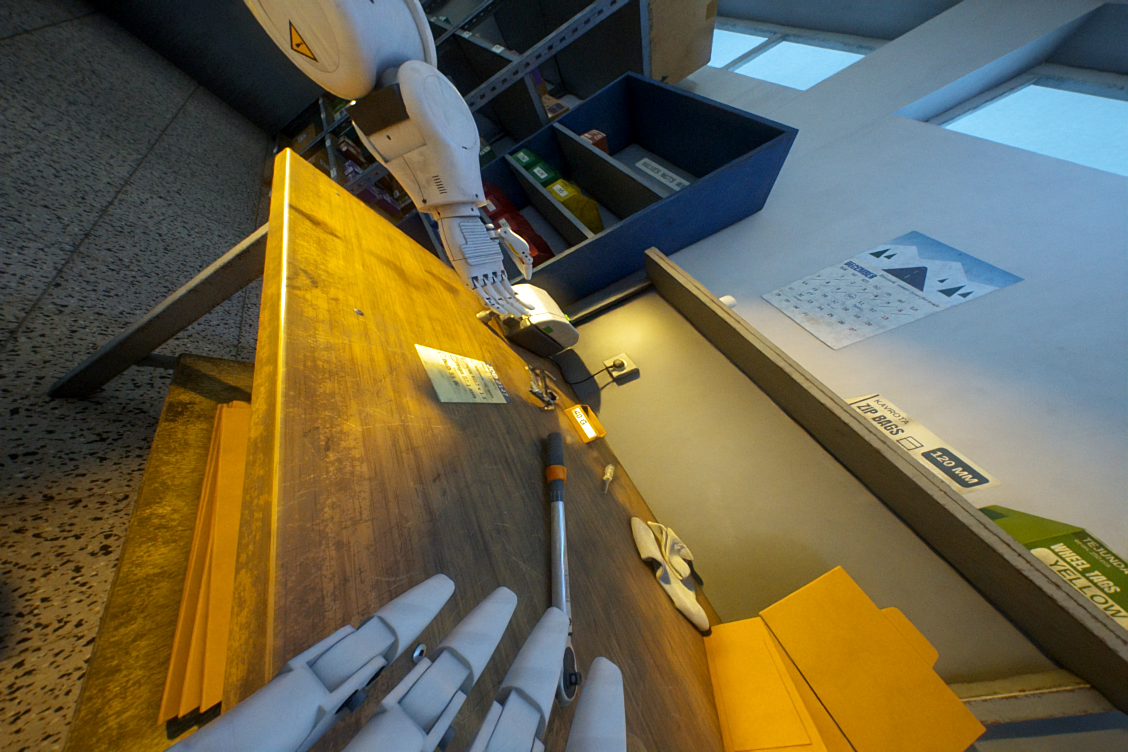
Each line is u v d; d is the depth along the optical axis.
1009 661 0.448
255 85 1.632
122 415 0.575
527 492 0.289
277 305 0.191
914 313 0.647
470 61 1.282
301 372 0.170
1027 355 0.560
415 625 0.065
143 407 0.606
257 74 1.598
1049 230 0.615
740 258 0.849
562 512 0.285
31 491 0.448
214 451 0.486
